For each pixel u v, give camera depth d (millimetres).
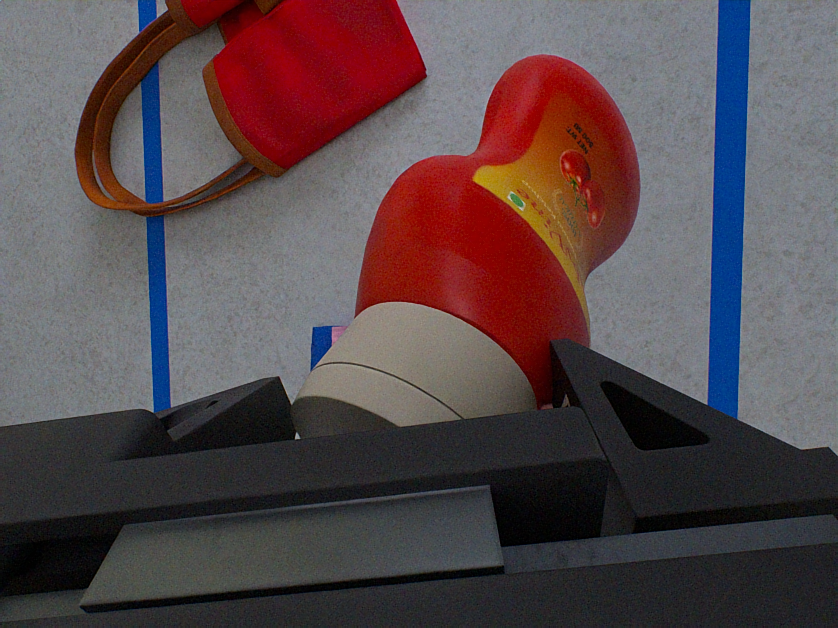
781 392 353
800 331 348
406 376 84
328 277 431
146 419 60
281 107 395
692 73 353
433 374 85
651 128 362
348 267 426
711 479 66
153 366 482
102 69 473
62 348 508
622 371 89
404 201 110
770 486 63
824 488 62
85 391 505
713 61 349
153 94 461
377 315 100
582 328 118
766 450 68
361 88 394
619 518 70
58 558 55
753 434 71
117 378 494
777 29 339
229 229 452
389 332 93
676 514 62
